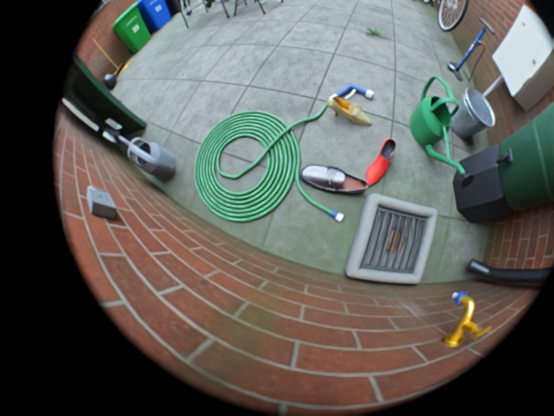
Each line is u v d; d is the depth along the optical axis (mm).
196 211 724
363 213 680
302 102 934
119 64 1460
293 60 1064
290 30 1221
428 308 297
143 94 1073
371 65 1050
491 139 820
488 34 690
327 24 1256
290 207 743
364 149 835
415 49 1163
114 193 268
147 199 463
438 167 796
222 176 791
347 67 1036
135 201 359
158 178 780
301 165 810
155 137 883
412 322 230
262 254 604
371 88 973
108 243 103
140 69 1293
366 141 850
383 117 900
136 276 109
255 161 794
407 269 560
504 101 663
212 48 1196
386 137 858
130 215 260
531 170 245
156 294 112
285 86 978
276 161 800
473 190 596
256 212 718
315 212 735
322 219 724
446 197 737
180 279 195
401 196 751
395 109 921
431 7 1804
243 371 60
